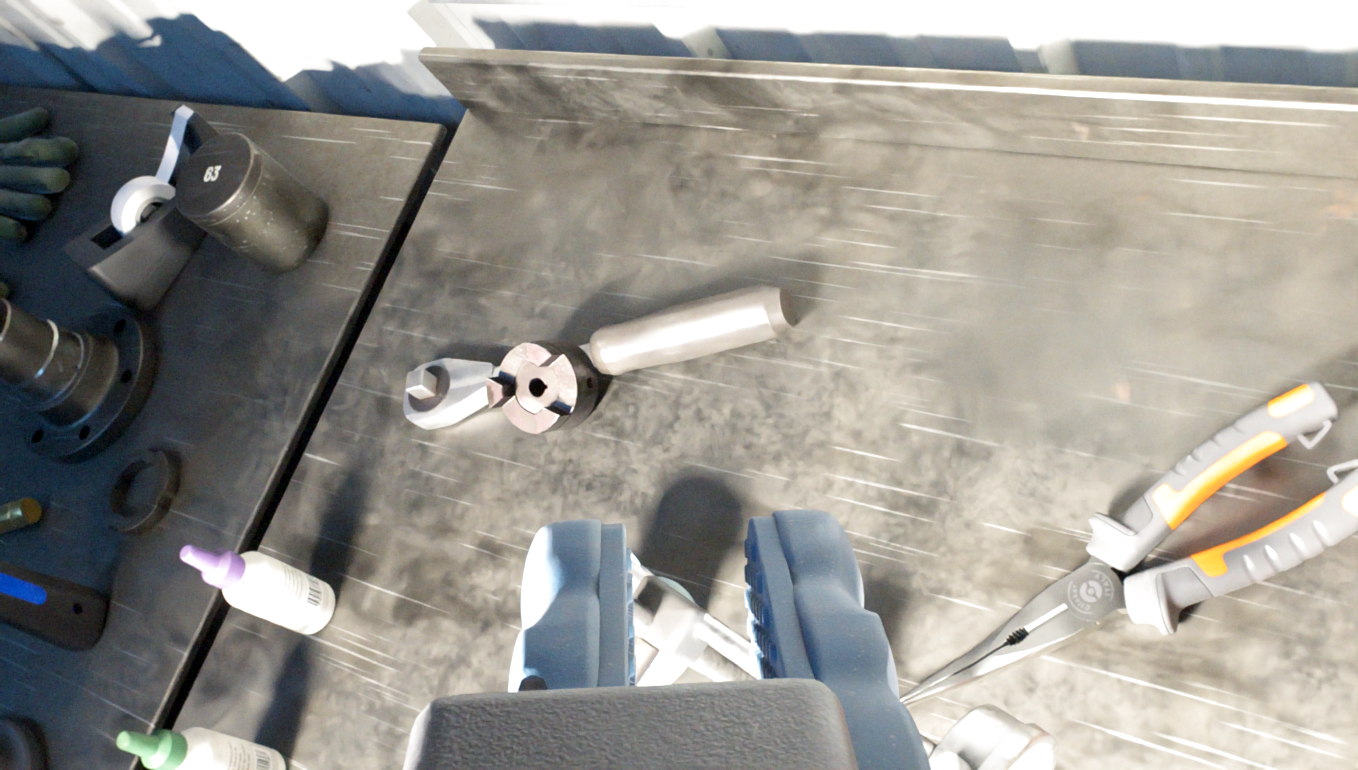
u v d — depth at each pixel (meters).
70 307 1.143
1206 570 0.582
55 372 1.020
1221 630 0.591
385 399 0.877
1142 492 0.632
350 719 0.782
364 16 1.024
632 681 0.169
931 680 0.628
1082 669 0.611
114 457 1.036
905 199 0.760
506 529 0.789
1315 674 0.568
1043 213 0.717
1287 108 0.617
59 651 0.974
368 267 0.997
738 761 0.091
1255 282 0.650
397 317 0.903
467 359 0.859
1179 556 0.612
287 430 0.964
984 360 0.697
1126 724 0.593
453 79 0.921
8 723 0.946
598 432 0.788
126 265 1.059
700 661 0.552
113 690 0.933
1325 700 0.562
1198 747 0.576
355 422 0.880
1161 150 0.685
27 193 1.229
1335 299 0.629
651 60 0.811
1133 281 0.678
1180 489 0.601
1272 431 0.590
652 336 0.763
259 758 0.769
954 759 0.432
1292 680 0.571
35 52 1.369
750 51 0.864
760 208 0.804
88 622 0.951
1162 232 0.682
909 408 0.705
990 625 0.638
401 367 0.882
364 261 1.002
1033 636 0.614
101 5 1.199
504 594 0.770
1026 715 0.613
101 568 0.991
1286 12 0.560
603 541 0.186
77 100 1.277
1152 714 0.590
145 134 1.202
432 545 0.809
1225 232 0.667
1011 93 0.688
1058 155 0.728
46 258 1.190
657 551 0.737
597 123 0.895
